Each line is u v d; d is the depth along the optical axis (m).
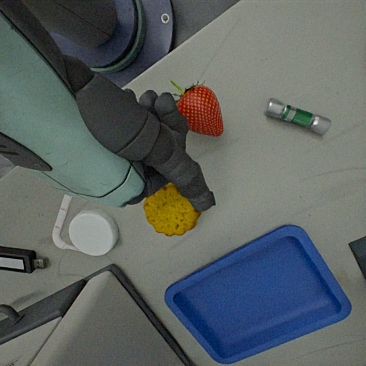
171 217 0.240
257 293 0.270
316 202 0.235
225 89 0.211
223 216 0.250
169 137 0.121
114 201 0.124
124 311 0.251
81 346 0.192
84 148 0.098
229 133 0.223
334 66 0.198
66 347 0.183
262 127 0.218
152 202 0.239
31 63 0.077
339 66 0.197
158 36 0.822
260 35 0.196
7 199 0.270
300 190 0.233
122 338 0.232
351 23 0.187
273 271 0.259
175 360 0.284
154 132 0.114
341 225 0.239
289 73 0.203
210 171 0.236
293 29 0.193
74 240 0.262
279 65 0.201
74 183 0.112
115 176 0.113
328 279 0.235
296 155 0.223
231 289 0.272
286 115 0.201
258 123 0.218
